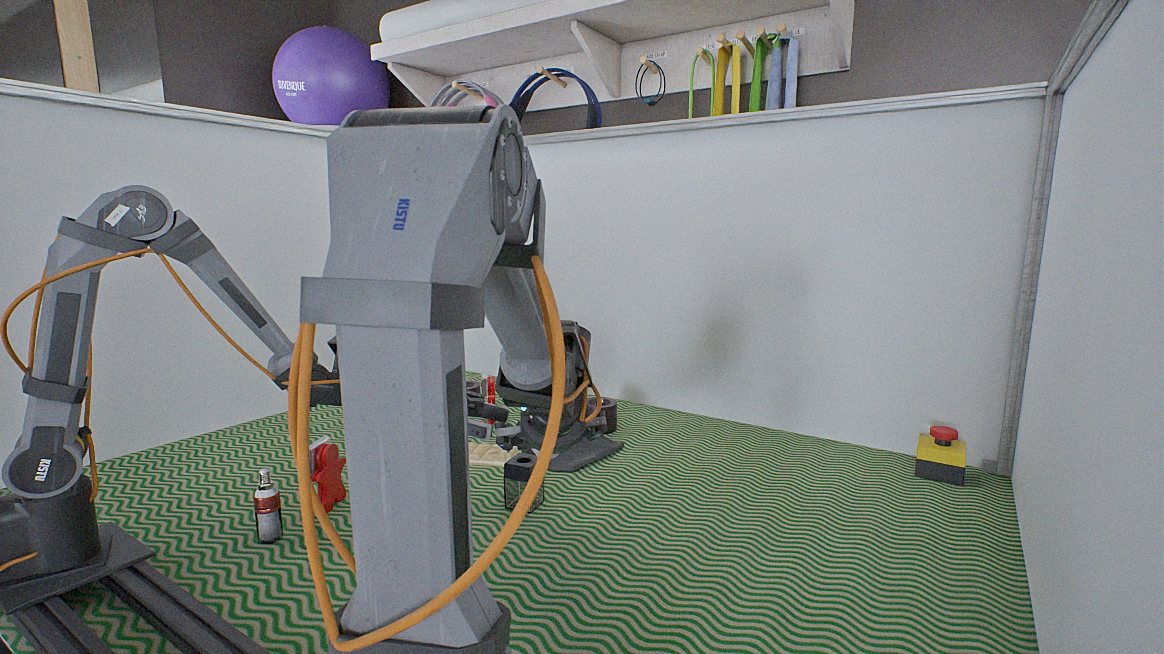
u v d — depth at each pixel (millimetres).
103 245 605
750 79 1735
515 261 339
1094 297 506
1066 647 463
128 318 1031
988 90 902
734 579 683
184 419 1123
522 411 639
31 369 625
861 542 763
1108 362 435
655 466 1002
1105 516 397
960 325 984
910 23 1516
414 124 276
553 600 644
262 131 1192
